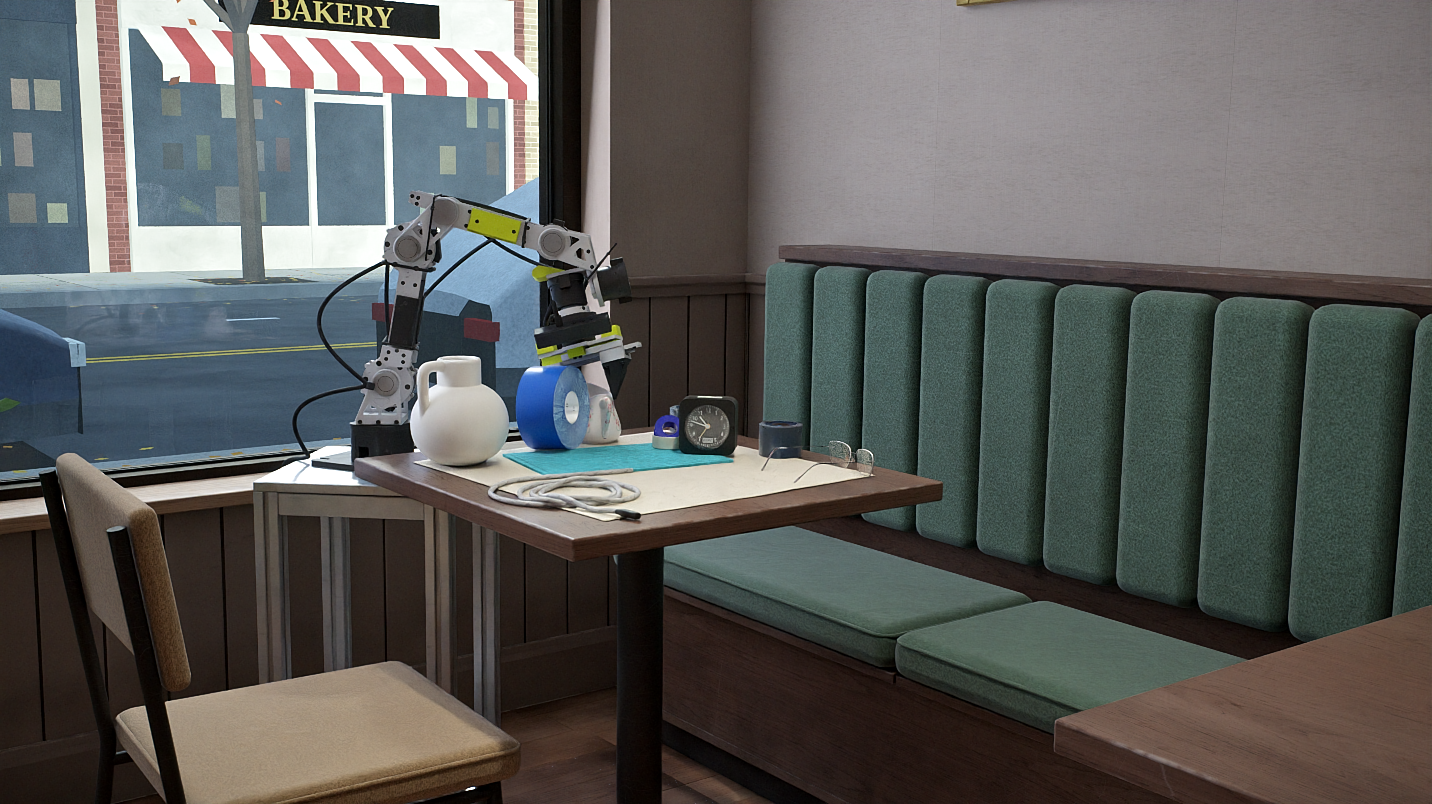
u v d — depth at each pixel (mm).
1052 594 2766
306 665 3062
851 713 2609
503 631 3337
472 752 1913
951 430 2842
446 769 1887
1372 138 2349
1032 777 2285
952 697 2366
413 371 2492
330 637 2720
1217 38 2551
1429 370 2100
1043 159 2869
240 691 2120
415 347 2462
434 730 1977
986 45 2961
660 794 2342
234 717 2018
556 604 3414
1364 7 2344
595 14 3348
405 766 1864
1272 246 2499
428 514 2361
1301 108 2439
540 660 3388
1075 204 2817
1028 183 2904
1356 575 2211
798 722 2729
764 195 3550
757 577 2760
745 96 3556
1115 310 2521
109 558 1785
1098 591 2681
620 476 2211
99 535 1805
